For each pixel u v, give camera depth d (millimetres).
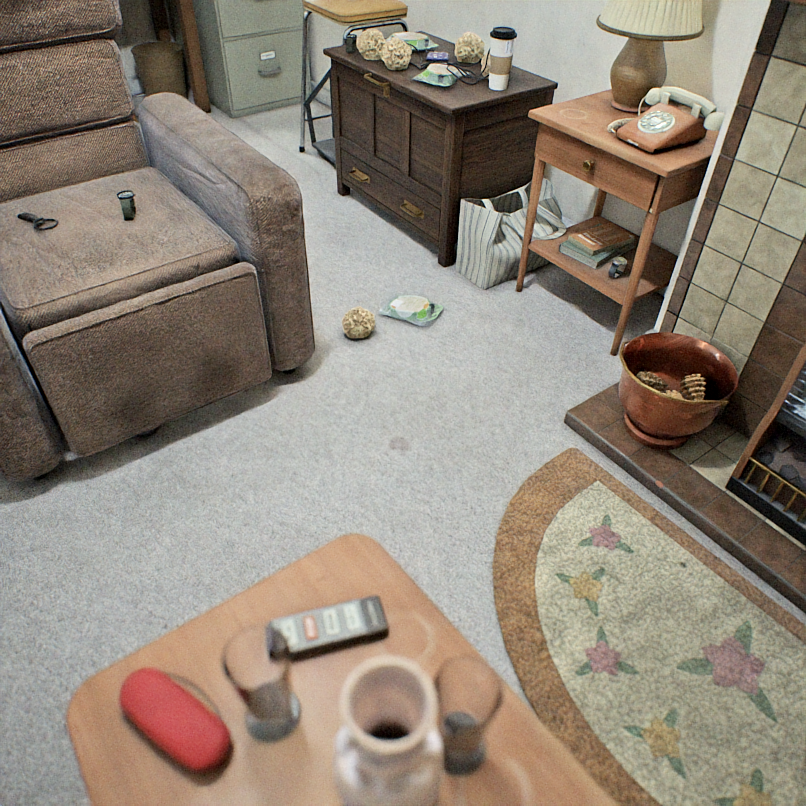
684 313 1725
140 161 1940
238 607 922
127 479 1644
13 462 1502
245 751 785
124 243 1566
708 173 1661
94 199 1721
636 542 1521
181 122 1775
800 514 1472
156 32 3483
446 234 2293
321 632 876
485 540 1531
